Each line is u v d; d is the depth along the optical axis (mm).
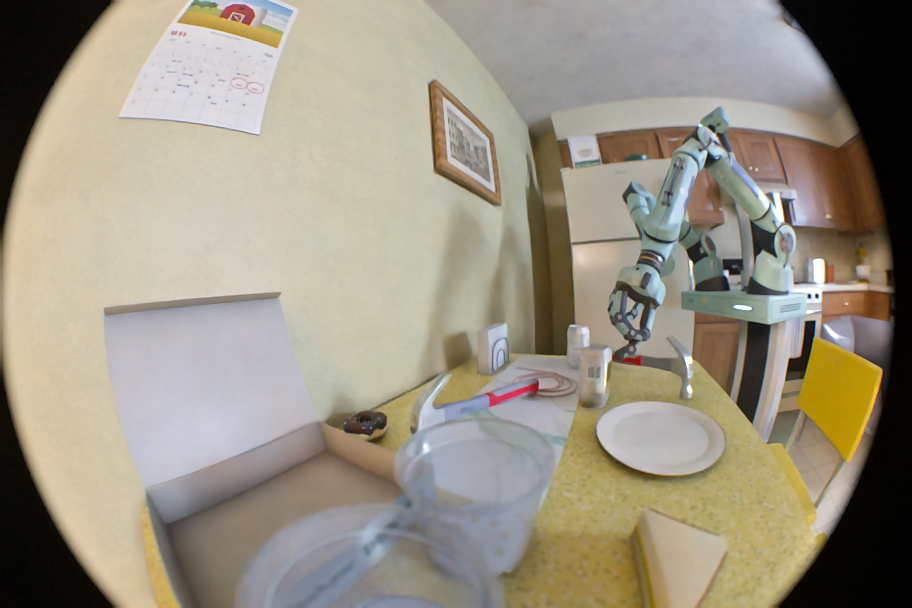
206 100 236
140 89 119
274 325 375
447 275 847
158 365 198
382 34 563
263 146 353
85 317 118
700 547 79
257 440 279
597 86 1329
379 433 414
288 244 416
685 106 1123
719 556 58
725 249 1350
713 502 137
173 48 132
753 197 358
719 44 437
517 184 1563
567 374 660
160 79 144
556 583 131
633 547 138
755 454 155
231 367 290
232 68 253
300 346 434
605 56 1005
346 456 349
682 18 436
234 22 207
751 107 714
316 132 443
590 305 1435
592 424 395
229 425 255
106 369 144
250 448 266
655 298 423
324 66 426
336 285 505
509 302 1321
